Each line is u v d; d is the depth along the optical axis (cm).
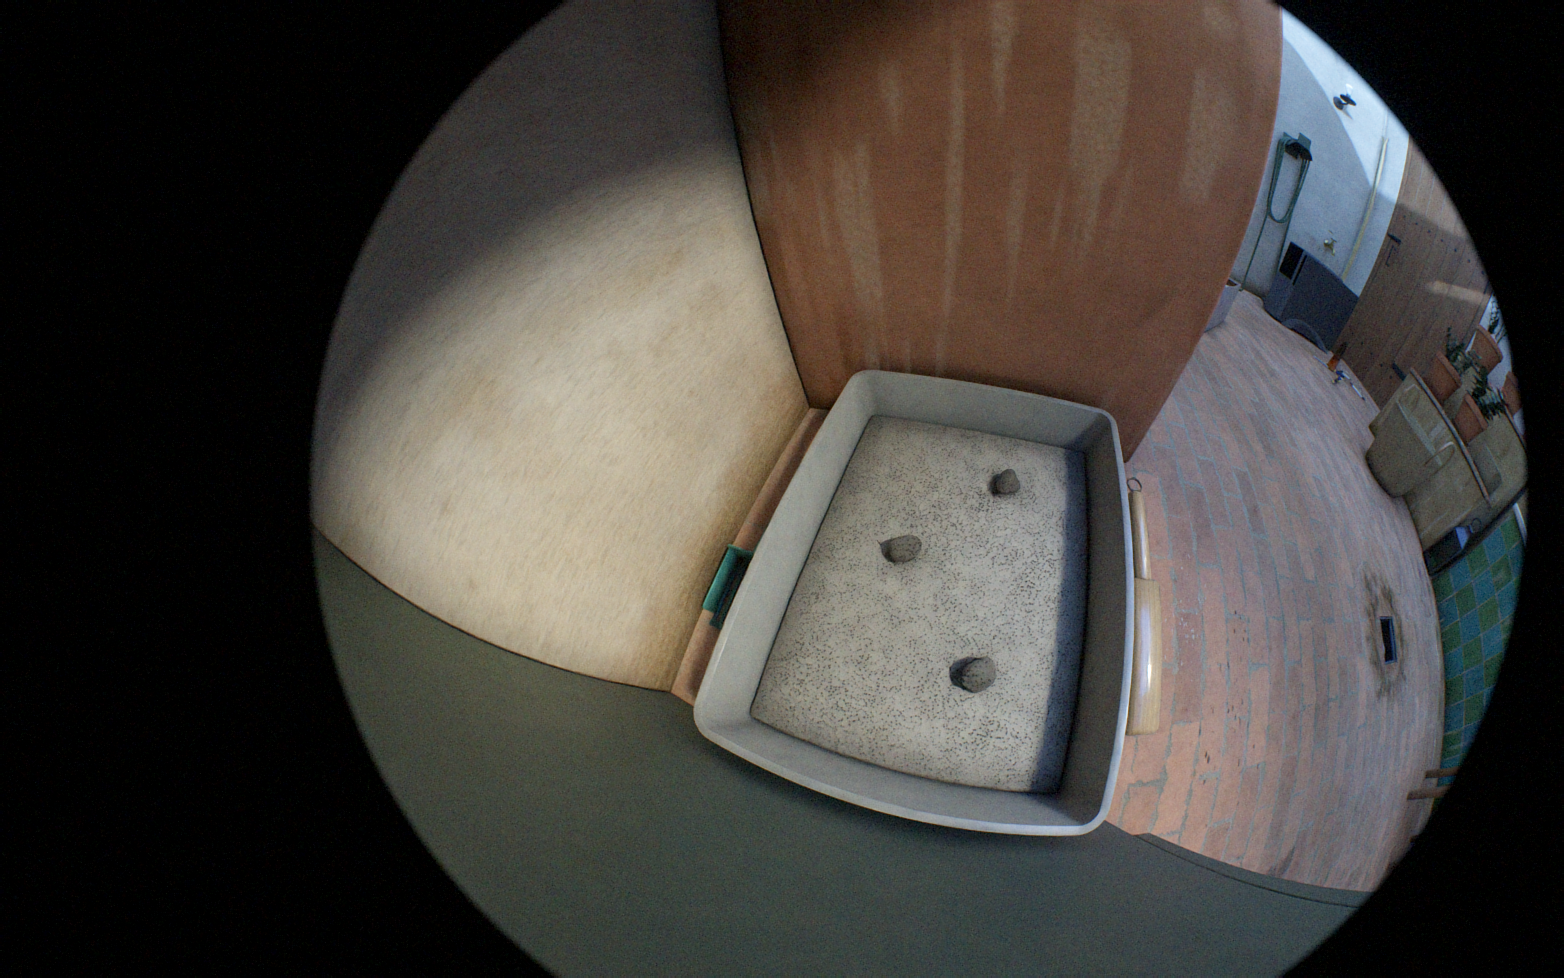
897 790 20.6
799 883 7.8
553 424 15.6
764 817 13.1
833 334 42.5
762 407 43.5
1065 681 28.1
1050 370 39.1
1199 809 19.4
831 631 31.8
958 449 44.5
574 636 18.3
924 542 37.2
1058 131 16.6
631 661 25.0
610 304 17.6
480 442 9.5
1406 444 28.0
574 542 18.9
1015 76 12.9
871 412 48.6
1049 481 41.3
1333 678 22.4
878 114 18.2
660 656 29.4
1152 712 23.4
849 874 9.7
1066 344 35.4
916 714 27.2
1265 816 14.6
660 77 7.7
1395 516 35.7
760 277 34.8
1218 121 8.8
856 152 21.9
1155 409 38.3
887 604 33.4
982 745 25.3
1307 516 40.5
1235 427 53.9
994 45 10.5
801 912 5.7
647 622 27.7
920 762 24.6
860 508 39.8
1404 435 28.3
